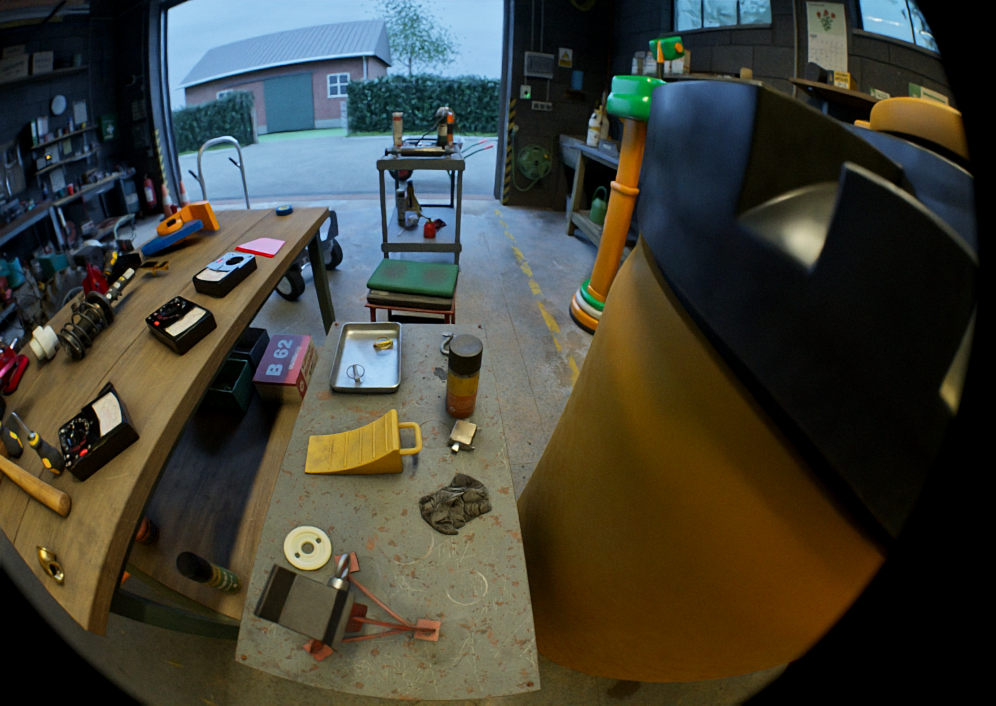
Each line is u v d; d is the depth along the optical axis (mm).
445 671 198
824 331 86
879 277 51
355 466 510
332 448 557
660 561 166
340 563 230
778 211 134
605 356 372
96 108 2343
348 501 471
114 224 2647
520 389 1344
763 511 102
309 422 623
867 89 367
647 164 324
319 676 162
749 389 158
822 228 101
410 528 434
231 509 590
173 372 371
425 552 394
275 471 731
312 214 974
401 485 511
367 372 767
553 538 387
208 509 567
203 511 556
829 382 79
